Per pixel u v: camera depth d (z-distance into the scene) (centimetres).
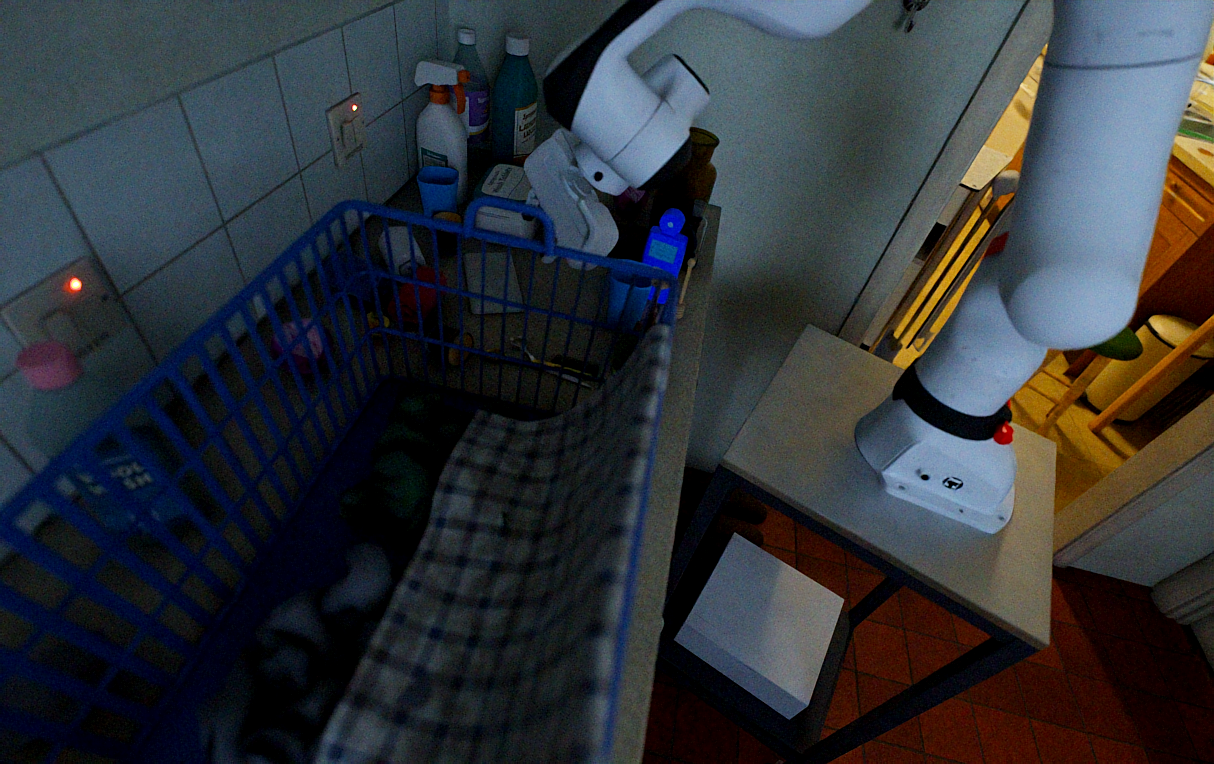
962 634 160.2
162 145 57.3
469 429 62.8
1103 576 182.0
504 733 39.6
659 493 69.2
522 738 36.8
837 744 100.8
